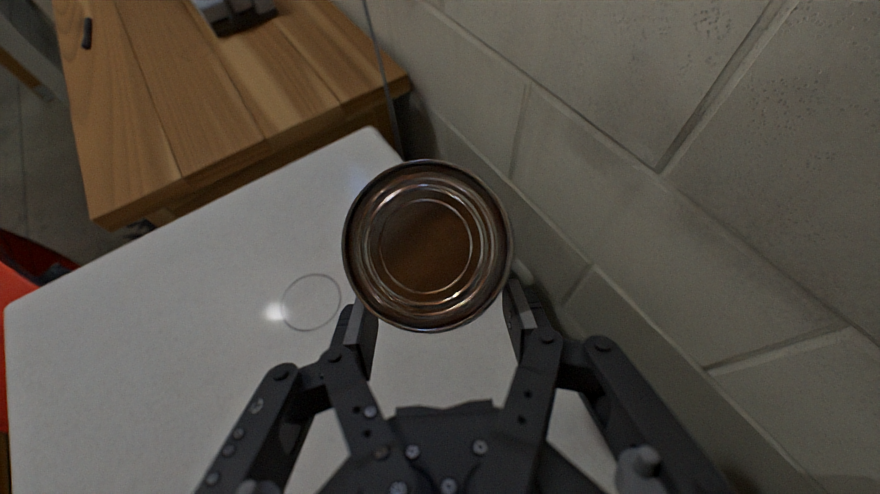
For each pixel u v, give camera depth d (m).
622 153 0.390
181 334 0.449
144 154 0.613
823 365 0.317
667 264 0.416
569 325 0.724
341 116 0.677
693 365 0.469
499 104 0.530
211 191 0.676
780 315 0.329
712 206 0.331
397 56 0.744
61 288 0.489
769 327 0.345
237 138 0.622
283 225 0.526
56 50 1.991
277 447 0.109
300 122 0.637
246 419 0.109
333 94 0.673
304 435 0.127
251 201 0.551
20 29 1.726
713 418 0.489
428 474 0.092
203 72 0.723
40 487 0.370
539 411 0.099
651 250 0.426
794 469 0.410
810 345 0.320
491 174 0.668
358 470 0.086
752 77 0.253
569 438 0.376
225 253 0.506
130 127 0.650
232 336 0.446
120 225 0.580
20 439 0.394
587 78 0.374
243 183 0.704
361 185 0.558
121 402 0.411
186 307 0.467
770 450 0.427
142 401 0.411
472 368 0.415
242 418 0.109
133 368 0.430
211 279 0.487
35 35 1.847
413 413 0.109
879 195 0.227
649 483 0.091
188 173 0.586
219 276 0.488
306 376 0.129
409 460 0.095
